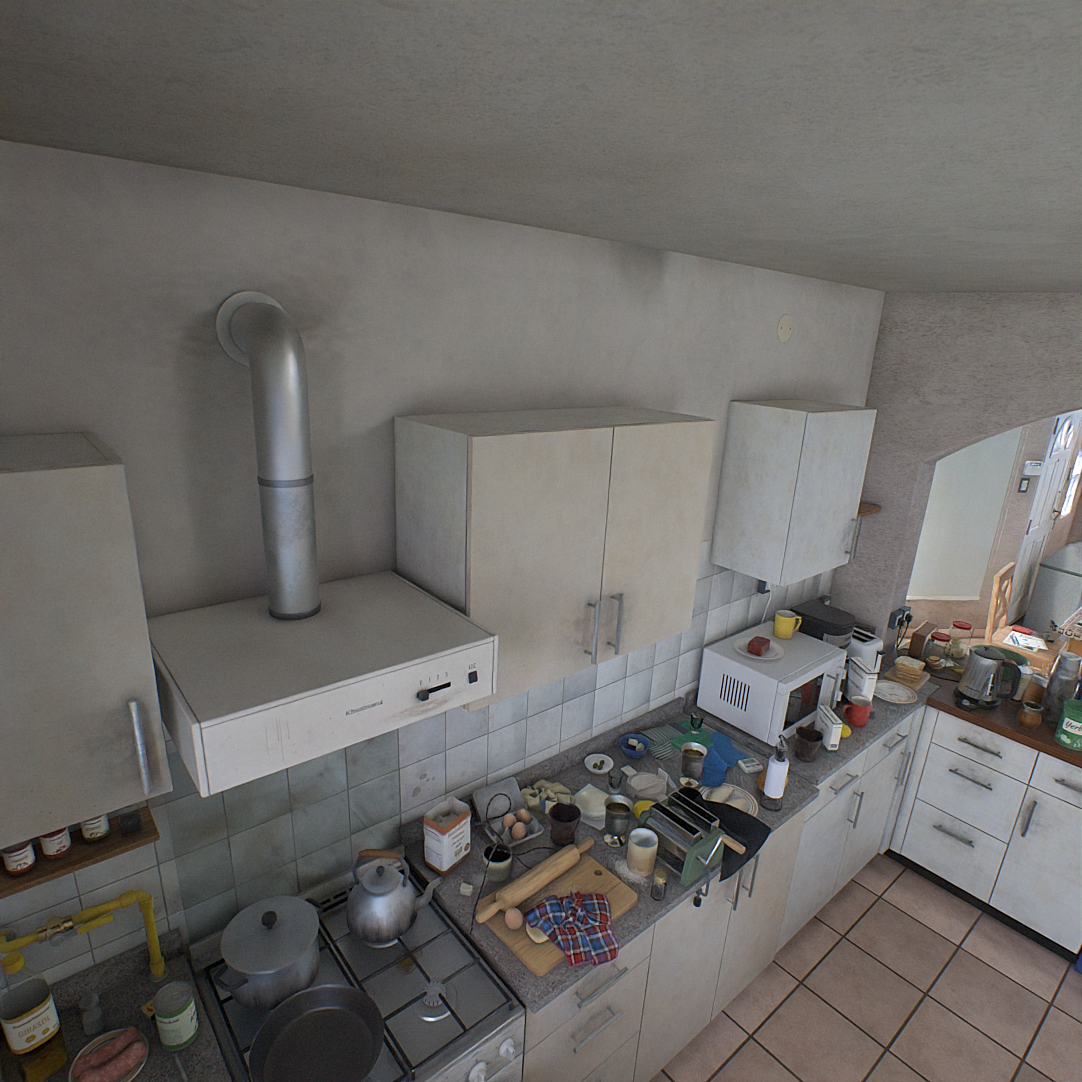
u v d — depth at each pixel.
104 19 0.576
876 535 3.114
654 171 1.038
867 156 0.883
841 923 2.824
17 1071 1.275
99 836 1.296
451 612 1.422
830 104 0.701
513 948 1.602
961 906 2.933
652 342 2.049
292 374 1.214
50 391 1.132
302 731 1.102
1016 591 5.874
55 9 0.556
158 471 1.273
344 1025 1.407
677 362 2.147
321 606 1.417
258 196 1.258
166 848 1.476
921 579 5.502
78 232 1.099
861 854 2.926
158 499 1.286
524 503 1.452
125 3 0.544
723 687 2.567
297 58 0.652
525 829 1.954
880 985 2.547
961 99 0.661
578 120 0.807
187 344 1.248
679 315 2.095
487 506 1.390
